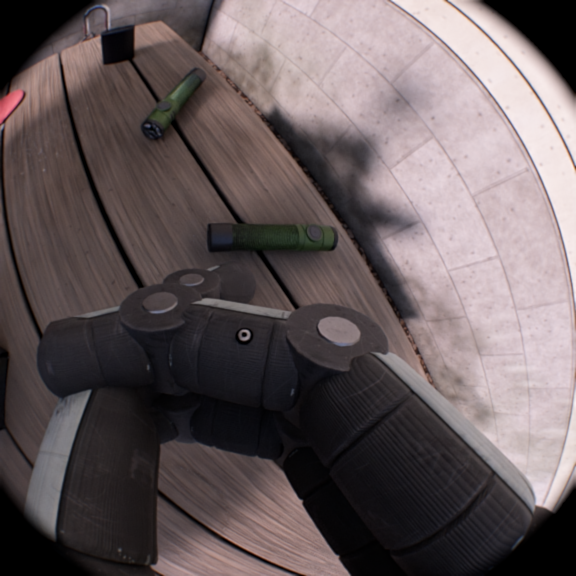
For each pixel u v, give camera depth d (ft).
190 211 0.645
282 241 0.643
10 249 0.393
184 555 0.407
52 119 0.459
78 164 0.511
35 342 0.401
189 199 0.649
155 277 0.578
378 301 0.857
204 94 0.731
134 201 0.581
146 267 0.572
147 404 0.185
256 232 0.607
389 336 0.852
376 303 0.851
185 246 0.624
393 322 0.872
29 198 0.426
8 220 0.386
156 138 0.608
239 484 0.550
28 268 0.417
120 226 0.556
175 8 1.646
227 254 0.668
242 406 0.205
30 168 0.425
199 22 2.182
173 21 1.897
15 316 0.379
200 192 0.665
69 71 0.477
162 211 0.611
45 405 0.378
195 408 0.197
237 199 0.709
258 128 0.794
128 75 0.606
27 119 0.399
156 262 0.585
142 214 0.586
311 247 0.692
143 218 0.586
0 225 0.368
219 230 0.564
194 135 0.687
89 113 0.531
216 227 0.564
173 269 0.601
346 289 0.807
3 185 0.383
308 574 0.525
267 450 0.191
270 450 0.191
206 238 0.651
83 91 0.517
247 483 0.559
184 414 0.192
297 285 0.737
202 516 0.480
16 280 0.394
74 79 0.494
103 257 0.526
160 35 0.694
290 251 0.748
